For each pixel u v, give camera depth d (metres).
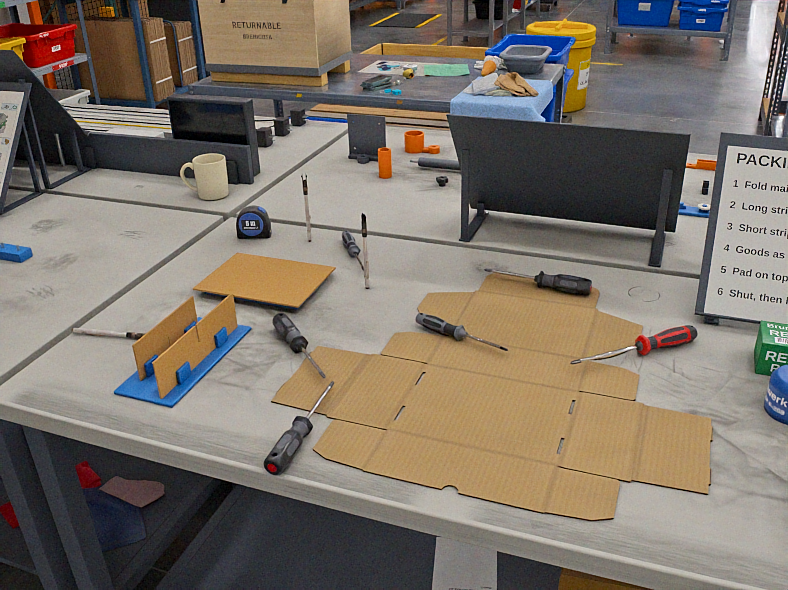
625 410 1.113
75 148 2.071
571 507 0.947
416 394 1.163
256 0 3.721
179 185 1.992
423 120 4.949
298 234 1.697
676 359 1.228
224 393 1.184
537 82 3.792
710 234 1.333
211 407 1.154
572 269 1.512
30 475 1.362
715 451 1.032
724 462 1.012
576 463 1.017
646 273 1.488
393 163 2.087
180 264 1.584
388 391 1.172
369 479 1.008
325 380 1.202
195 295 1.464
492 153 1.556
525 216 1.747
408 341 1.294
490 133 1.500
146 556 1.756
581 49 5.320
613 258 1.549
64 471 1.301
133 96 5.661
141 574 1.742
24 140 1.903
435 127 4.852
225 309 1.301
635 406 1.120
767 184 1.313
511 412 1.118
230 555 1.754
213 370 1.240
